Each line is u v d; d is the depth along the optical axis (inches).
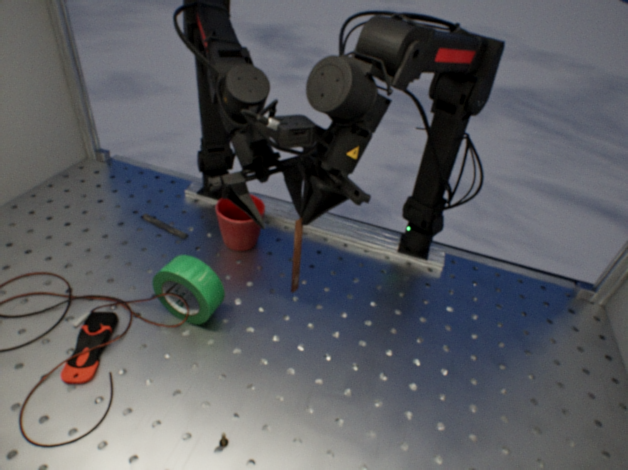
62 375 24.79
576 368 29.56
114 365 26.04
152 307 29.97
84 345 26.33
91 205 38.72
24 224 35.66
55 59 38.28
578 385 28.43
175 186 42.69
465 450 24.06
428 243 35.82
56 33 37.26
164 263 33.66
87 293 30.38
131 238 35.65
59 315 28.59
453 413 25.83
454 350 29.71
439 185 30.90
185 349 27.48
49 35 37.03
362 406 25.57
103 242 34.89
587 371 29.56
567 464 24.03
